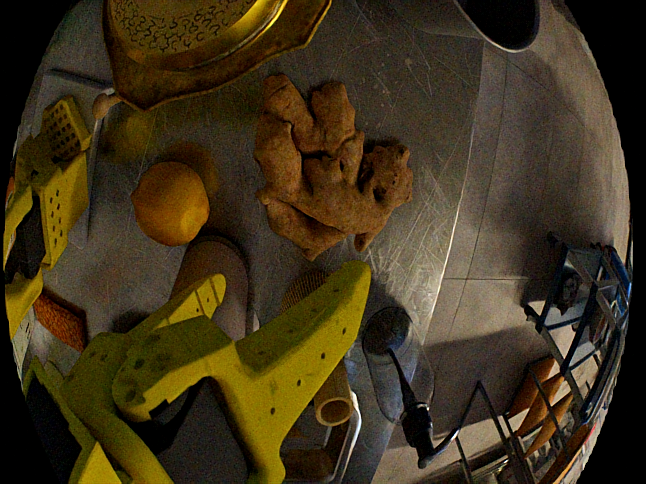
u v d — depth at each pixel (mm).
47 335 299
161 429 56
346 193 250
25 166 137
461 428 2079
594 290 1018
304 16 125
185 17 97
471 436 2182
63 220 159
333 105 232
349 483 490
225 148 254
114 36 94
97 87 196
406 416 260
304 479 386
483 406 2018
